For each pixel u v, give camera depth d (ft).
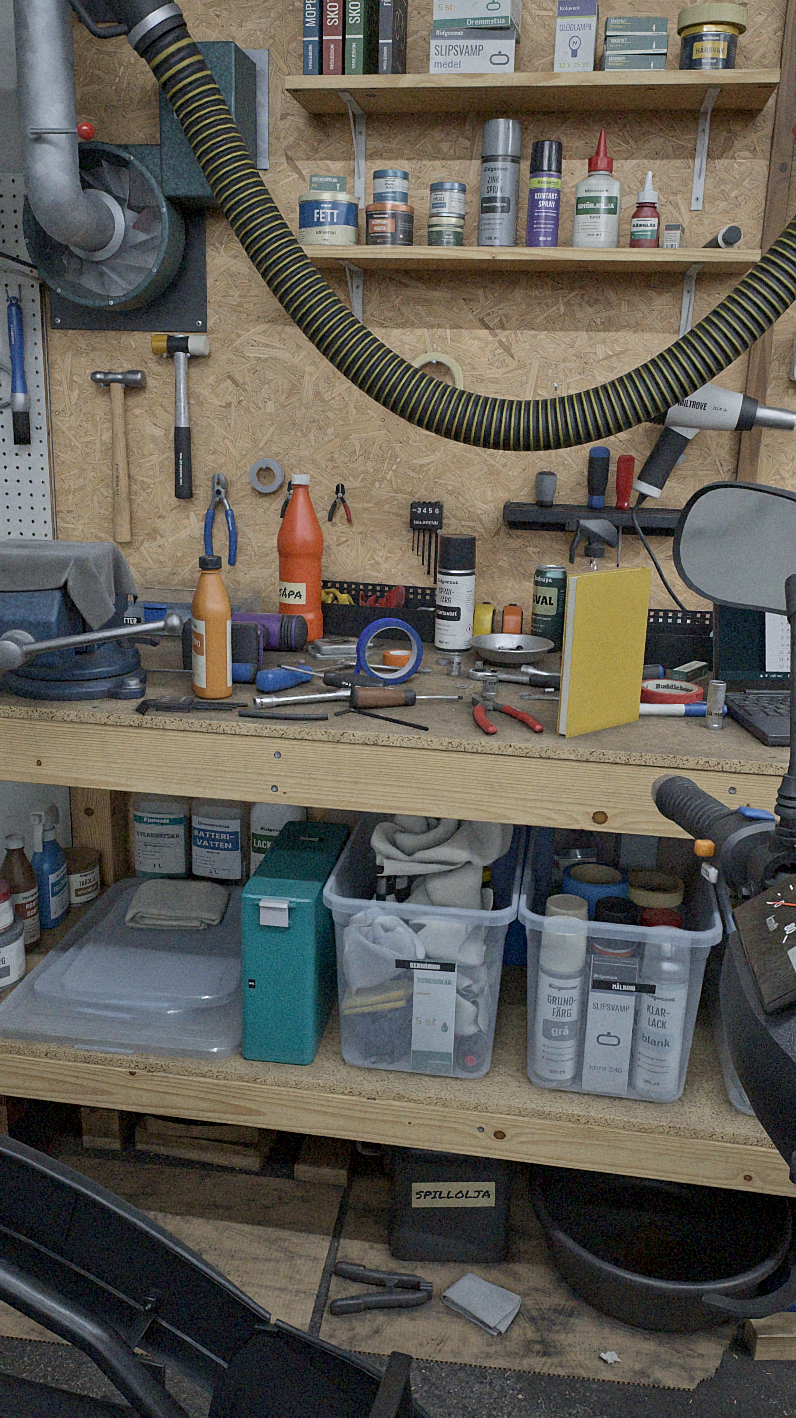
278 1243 6.099
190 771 5.033
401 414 5.736
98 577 4.782
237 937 6.740
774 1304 5.283
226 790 5.029
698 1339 5.555
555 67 5.777
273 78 6.352
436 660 6.098
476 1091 5.315
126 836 7.726
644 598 4.968
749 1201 6.208
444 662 6.086
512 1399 5.214
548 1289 5.842
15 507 7.180
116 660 5.321
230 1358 3.364
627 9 5.986
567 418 5.556
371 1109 5.327
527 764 4.772
